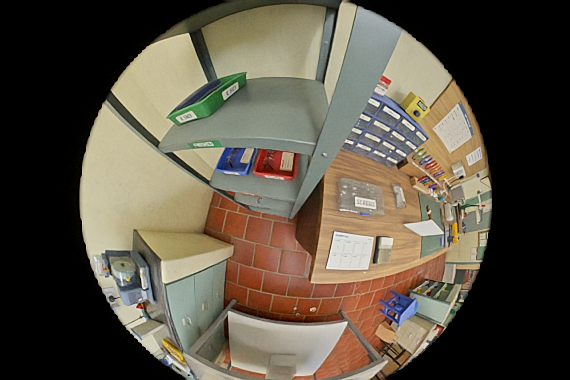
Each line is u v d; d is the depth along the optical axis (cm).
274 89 17.5
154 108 19.9
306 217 61.2
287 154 44.0
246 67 18.3
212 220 104.2
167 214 52.5
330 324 53.2
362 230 26.1
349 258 23.7
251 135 12.4
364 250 24.1
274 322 57.1
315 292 83.7
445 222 23.7
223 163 42.2
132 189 22.3
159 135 32.9
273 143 13.1
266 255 95.7
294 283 87.3
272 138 12.3
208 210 107.2
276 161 43.1
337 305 76.6
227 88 14.3
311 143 12.0
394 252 23.3
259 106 14.8
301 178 41.4
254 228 103.1
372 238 24.9
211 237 96.3
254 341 44.9
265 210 98.2
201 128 13.7
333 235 25.6
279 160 43.3
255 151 42.4
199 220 92.6
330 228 26.5
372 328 53.5
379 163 33.2
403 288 69.9
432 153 21.3
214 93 11.8
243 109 14.7
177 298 23.7
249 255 95.2
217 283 66.5
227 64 15.7
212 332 27.5
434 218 25.1
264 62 17.0
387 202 28.5
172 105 25.0
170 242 41.1
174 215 59.8
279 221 105.5
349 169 31.7
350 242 24.9
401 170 31.9
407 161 26.7
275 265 92.9
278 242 99.5
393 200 28.7
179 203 64.9
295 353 38.3
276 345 43.9
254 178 41.3
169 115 11.1
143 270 14.3
